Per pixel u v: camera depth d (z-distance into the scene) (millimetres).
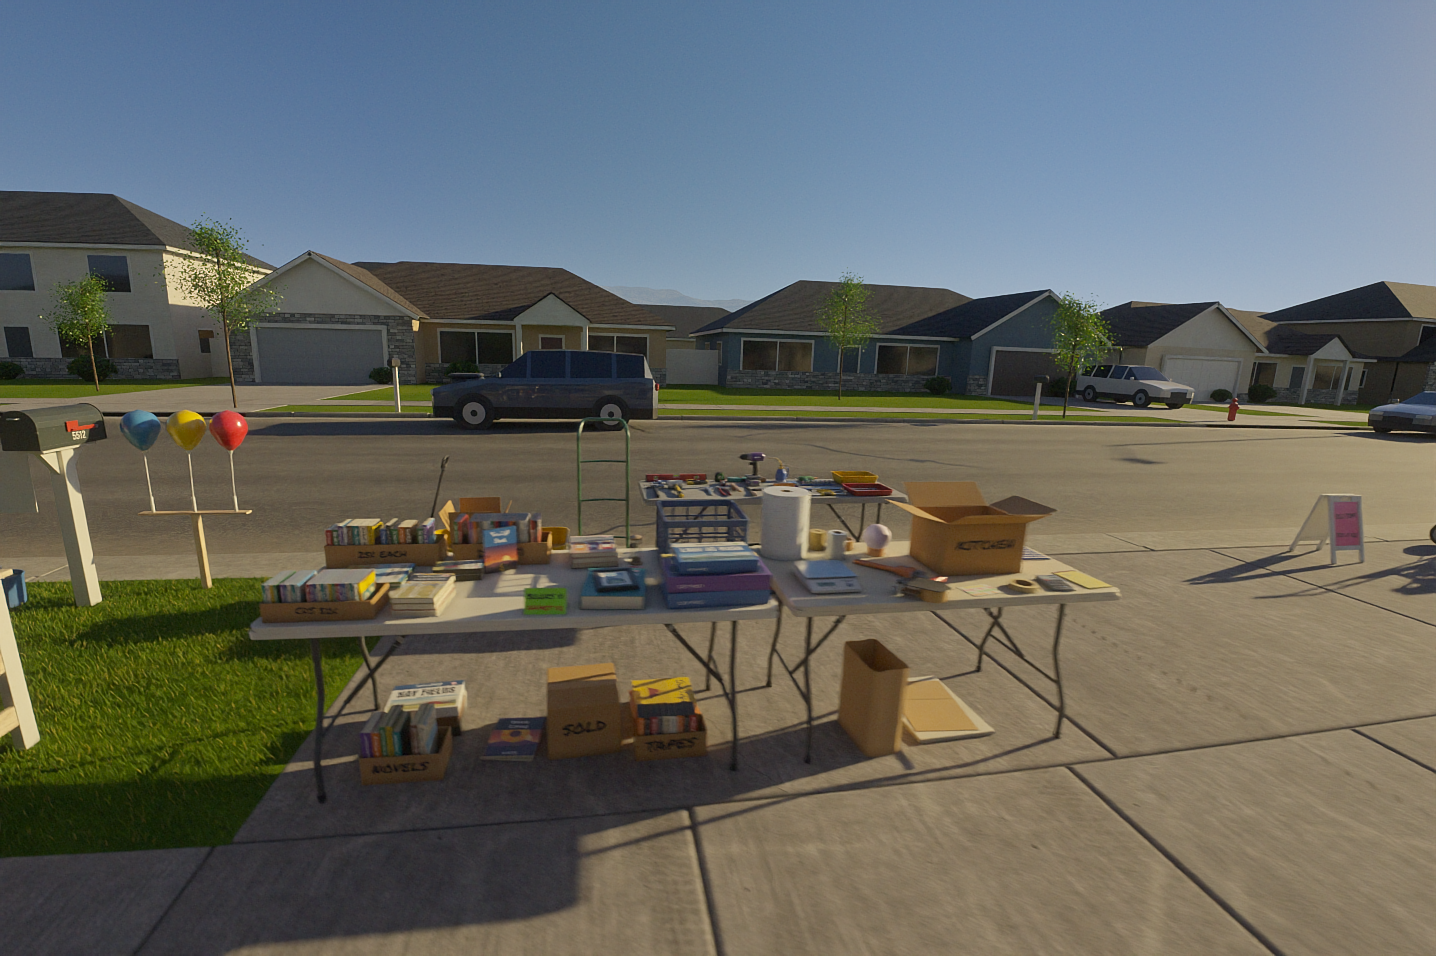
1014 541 2677
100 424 3762
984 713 2919
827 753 2596
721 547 2409
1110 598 2529
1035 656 3503
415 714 2368
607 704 2501
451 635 3558
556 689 2592
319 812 2159
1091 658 3491
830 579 2470
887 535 2865
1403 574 5073
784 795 2350
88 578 3717
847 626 3843
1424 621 4085
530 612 2149
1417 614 4205
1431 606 4358
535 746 2549
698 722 2667
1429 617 4153
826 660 3403
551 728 2465
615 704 2510
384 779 2314
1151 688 3170
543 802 2261
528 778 2386
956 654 3508
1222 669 3382
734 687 2476
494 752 2500
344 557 2524
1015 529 2666
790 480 4614
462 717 2700
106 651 3185
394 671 3139
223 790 2216
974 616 4041
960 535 2625
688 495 4031
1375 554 5638
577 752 2516
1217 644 3694
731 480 4482
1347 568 5204
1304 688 3183
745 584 2264
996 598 2430
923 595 2377
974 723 2798
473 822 2156
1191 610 4216
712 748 2610
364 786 2302
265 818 2116
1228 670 3371
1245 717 2908
